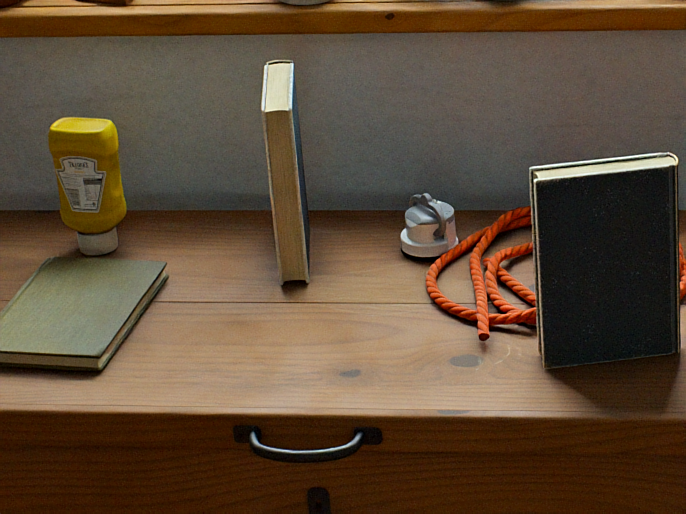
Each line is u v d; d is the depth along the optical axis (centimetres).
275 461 188.7
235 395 188.3
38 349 194.3
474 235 213.5
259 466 189.1
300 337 197.7
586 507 187.0
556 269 185.2
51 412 187.5
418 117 225.7
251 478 189.8
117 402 188.2
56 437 188.3
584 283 186.2
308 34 223.0
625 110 222.7
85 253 216.5
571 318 187.5
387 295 204.7
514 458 185.6
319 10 218.9
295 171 202.4
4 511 194.6
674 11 214.1
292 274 207.7
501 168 227.2
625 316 188.3
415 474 187.6
